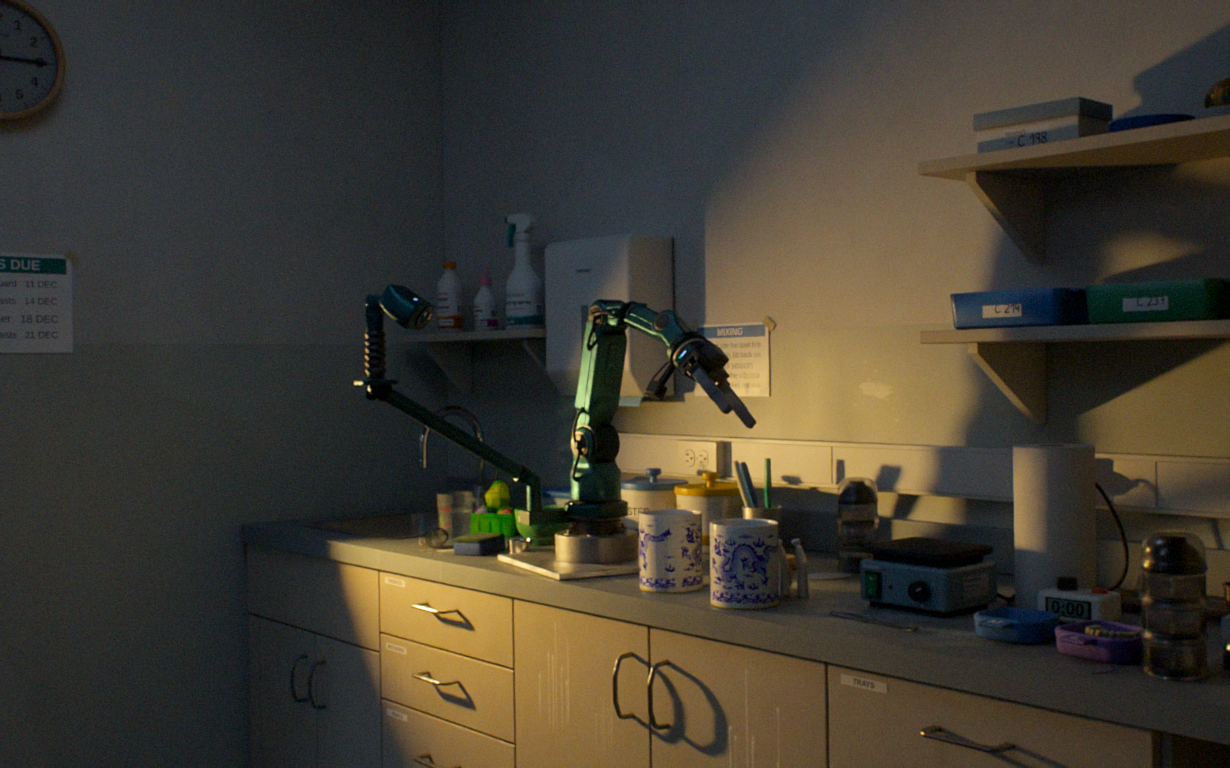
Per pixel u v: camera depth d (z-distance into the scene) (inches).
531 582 86.83
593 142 117.32
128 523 114.69
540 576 87.49
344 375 128.40
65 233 111.26
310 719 111.82
